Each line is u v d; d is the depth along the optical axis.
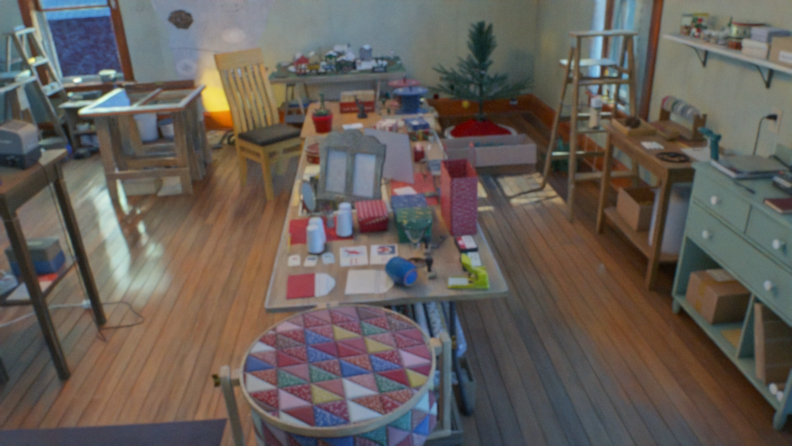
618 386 2.452
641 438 2.184
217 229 4.059
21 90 5.414
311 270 1.975
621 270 3.328
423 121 3.287
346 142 2.432
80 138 6.087
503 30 6.232
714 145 2.832
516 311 2.998
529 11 6.165
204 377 2.616
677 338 2.731
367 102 3.953
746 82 2.855
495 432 2.250
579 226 3.873
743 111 2.896
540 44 6.136
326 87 6.369
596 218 3.975
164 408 2.439
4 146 2.383
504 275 3.334
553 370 2.567
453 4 6.087
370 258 2.034
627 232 3.372
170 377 2.623
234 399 1.406
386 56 6.270
